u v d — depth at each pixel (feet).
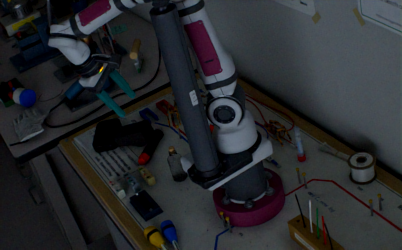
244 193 4.934
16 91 7.623
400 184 4.953
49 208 7.909
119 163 6.091
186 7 4.201
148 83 7.388
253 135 4.730
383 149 5.181
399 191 4.891
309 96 5.888
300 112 6.191
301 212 4.544
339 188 5.089
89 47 4.752
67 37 4.439
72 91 7.375
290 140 5.745
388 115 4.902
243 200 4.975
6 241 9.960
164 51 4.060
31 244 9.764
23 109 7.635
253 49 6.463
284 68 6.069
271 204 4.922
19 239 9.930
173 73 4.135
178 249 4.908
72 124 7.065
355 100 5.228
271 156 5.604
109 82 7.509
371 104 5.044
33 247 9.694
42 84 8.066
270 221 4.971
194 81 4.210
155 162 5.970
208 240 4.958
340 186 5.106
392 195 4.874
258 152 4.762
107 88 7.523
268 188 4.993
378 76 4.788
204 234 5.025
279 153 5.647
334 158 5.411
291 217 4.951
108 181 5.761
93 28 4.390
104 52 7.670
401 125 4.806
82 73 4.666
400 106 4.709
